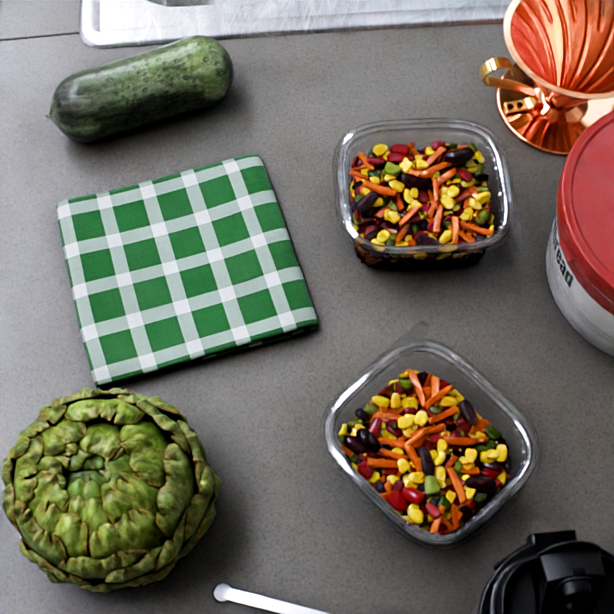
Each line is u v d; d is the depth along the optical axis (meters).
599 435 0.723
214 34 0.878
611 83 0.792
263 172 0.812
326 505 0.707
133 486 0.618
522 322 0.762
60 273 0.787
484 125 0.837
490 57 0.867
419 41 0.875
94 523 0.612
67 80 0.805
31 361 0.757
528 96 0.844
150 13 0.891
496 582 0.524
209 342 0.749
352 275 0.782
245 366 0.752
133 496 0.616
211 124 0.843
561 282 0.738
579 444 0.721
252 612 0.677
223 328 0.754
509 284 0.776
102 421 0.651
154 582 0.687
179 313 0.762
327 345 0.758
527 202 0.806
